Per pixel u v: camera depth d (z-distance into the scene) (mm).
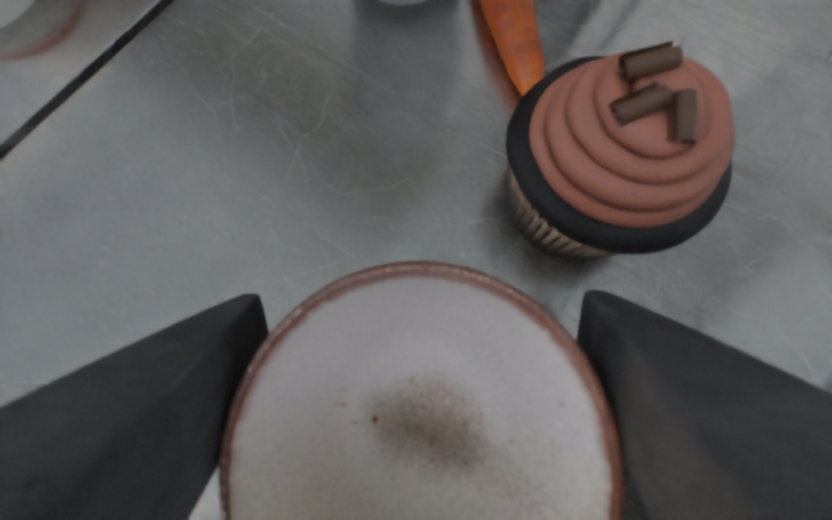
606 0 175
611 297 88
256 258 149
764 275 140
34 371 141
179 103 169
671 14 171
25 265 152
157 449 60
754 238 144
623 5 174
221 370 78
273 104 167
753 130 155
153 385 63
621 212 104
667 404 59
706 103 93
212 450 74
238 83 171
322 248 149
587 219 109
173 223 155
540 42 170
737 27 168
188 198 157
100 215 157
